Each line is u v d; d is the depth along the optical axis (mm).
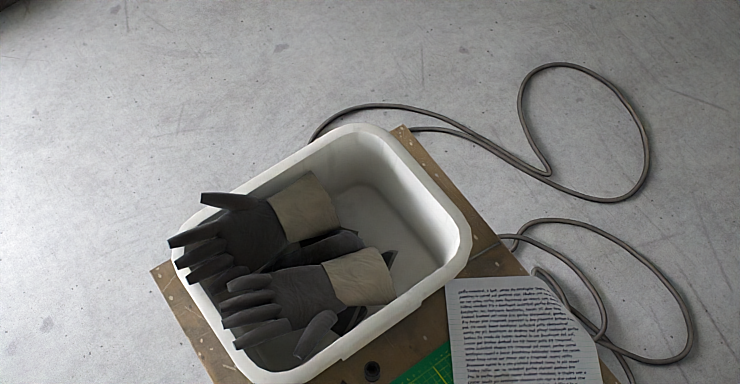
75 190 2303
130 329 2091
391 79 2484
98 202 2282
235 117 2422
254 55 2540
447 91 2458
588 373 983
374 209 1097
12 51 2563
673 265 2157
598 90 2451
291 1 2651
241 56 2539
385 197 1101
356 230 1082
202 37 2580
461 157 2338
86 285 2155
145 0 2663
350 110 2411
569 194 2265
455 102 2437
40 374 2035
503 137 2371
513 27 2581
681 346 2045
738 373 2008
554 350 998
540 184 2289
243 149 2364
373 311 1024
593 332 2067
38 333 2089
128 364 2044
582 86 2459
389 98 2448
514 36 2562
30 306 2127
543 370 983
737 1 2621
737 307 2095
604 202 2244
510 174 2307
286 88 2473
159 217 2255
